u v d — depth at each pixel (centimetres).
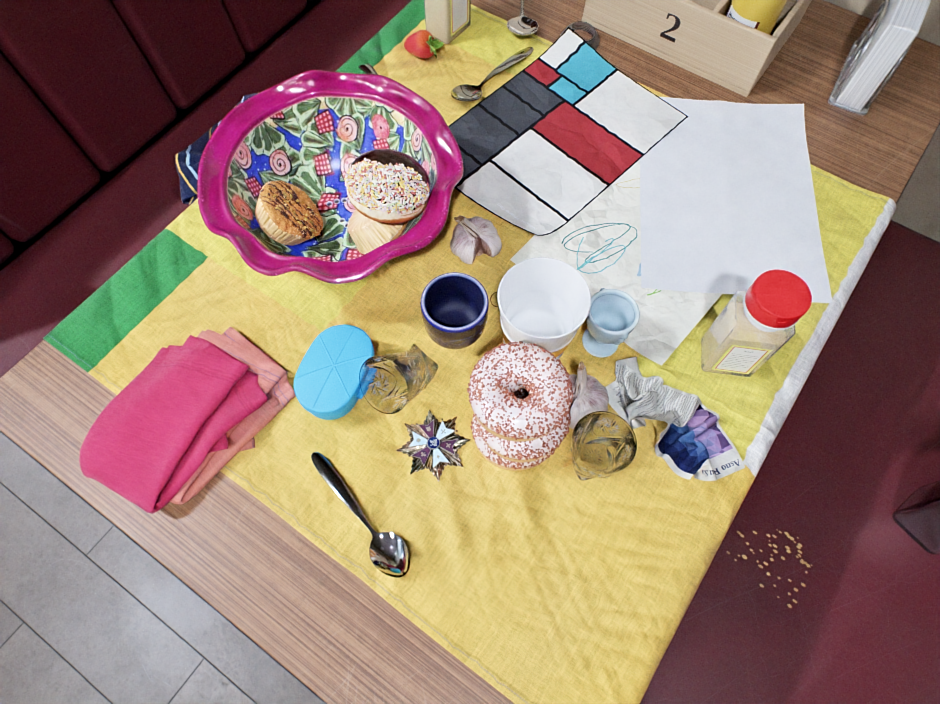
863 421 96.3
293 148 75.0
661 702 80.7
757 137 83.1
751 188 79.6
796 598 85.9
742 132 83.4
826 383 98.8
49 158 102.9
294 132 74.3
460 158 68.2
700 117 84.5
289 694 122.9
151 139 116.5
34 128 99.1
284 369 69.3
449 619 58.9
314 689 56.6
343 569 60.8
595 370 69.4
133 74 107.6
